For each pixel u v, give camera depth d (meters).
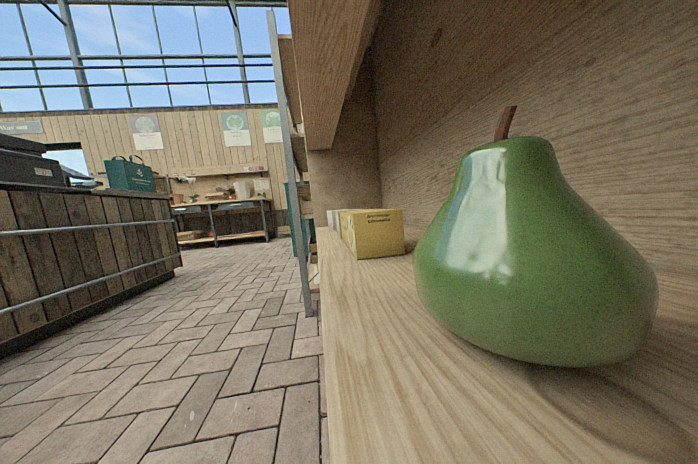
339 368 0.091
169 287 1.549
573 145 0.210
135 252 1.417
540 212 0.074
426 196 0.493
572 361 0.066
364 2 0.223
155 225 1.619
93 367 0.730
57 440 0.485
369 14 0.429
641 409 0.064
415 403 0.073
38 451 0.464
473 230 0.084
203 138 3.743
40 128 3.425
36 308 0.901
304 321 0.907
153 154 3.679
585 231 0.068
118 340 0.889
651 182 0.164
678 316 0.105
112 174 1.479
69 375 0.703
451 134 0.384
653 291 0.063
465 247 0.084
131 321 1.055
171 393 0.589
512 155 0.083
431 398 0.074
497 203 0.082
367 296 0.160
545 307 0.065
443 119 0.401
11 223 0.857
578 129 0.204
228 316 1.016
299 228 0.887
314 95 0.397
